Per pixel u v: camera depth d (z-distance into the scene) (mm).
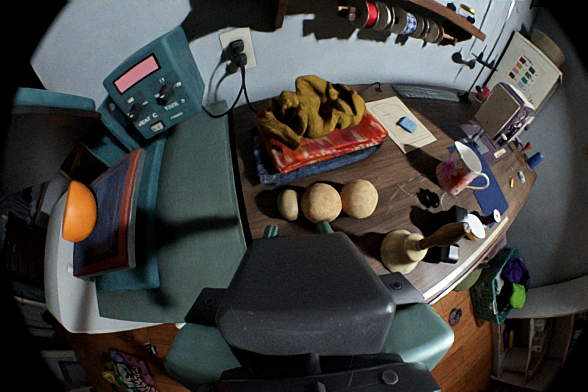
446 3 185
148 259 195
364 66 442
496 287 623
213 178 293
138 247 198
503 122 222
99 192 175
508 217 287
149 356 603
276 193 323
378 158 356
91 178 956
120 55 147
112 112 176
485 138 422
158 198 278
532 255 510
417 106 448
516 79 300
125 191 174
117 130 198
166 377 547
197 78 232
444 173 308
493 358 452
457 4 171
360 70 454
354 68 444
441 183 323
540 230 451
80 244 131
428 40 280
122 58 157
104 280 162
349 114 267
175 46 139
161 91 160
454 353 624
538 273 414
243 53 307
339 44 358
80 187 110
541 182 428
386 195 320
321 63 407
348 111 265
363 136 309
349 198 259
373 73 473
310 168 323
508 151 402
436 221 287
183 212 266
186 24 188
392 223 297
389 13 210
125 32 111
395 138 380
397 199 316
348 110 264
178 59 153
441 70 473
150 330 713
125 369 374
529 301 373
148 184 247
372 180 333
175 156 320
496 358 418
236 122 408
